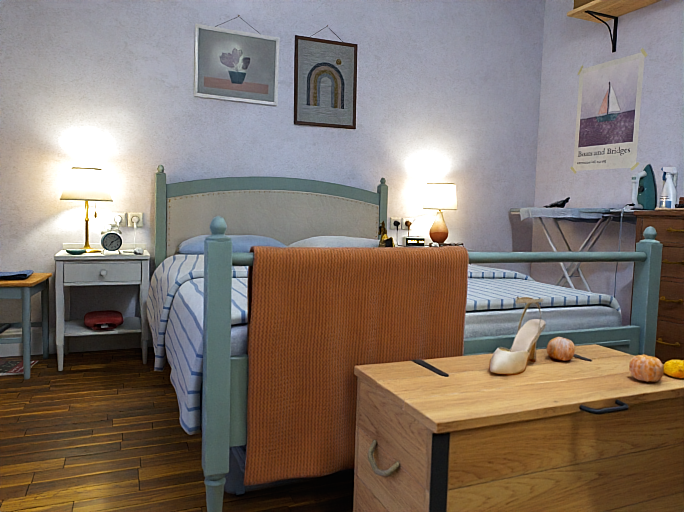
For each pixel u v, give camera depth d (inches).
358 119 138.03
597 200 140.42
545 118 157.65
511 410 39.93
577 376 49.04
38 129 110.98
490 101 153.10
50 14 110.22
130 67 116.70
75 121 113.45
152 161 119.88
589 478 44.61
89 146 114.83
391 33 139.71
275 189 128.08
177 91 120.75
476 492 40.18
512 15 153.71
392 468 42.75
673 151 121.08
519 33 155.12
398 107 142.13
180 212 120.01
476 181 153.38
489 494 40.68
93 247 115.16
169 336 73.92
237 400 49.44
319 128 134.21
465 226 153.14
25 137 110.20
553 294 71.52
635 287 69.76
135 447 71.22
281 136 130.66
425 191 141.95
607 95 137.49
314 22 131.62
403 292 54.59
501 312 65.37
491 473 40.59
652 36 125.87
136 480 62.65
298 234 130.97
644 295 68.56
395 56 140.65
